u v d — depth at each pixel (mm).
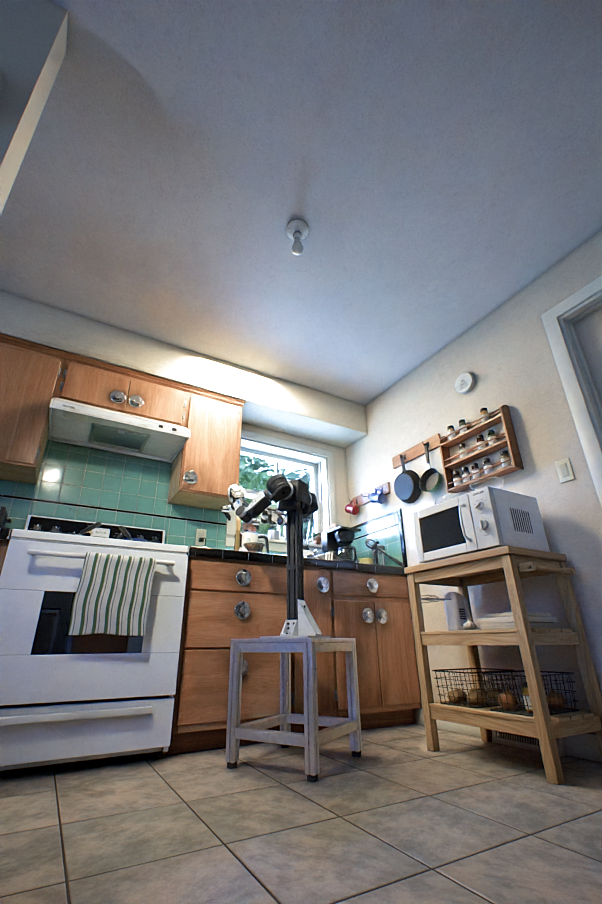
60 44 1358
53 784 1472
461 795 1330
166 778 1527
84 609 1716
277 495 2035
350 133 1695
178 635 1921
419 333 2794
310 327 2732
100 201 1946
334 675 2307
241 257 2234
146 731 1741
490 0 1347
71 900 801
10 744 1524
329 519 3416
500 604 2199
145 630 1799
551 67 1506
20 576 1707
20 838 1060
